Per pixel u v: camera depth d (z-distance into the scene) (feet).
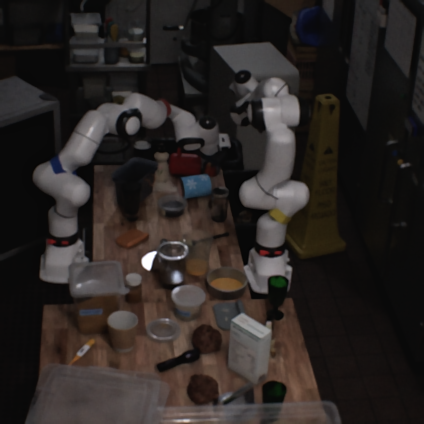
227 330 10.283
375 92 15.295
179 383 9.488
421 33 12.905
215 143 12.186
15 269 16.110
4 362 13.928
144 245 11.790
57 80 23.307
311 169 16.329
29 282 15.762
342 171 18.099
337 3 18.031
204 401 9.211
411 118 13.324
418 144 13.173
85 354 9.806
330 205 16.694
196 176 12.747
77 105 18.479
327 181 16.421
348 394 13.745
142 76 17.839
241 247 12.956
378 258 15.353
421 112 12.953
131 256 11.563
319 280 16.304
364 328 15.157
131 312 9.899
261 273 11.012
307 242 16.813
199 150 12.487
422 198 13.051
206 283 11.145
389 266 14.726
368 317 15.418
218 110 18.152
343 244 17.075
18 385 13.563
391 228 14.683
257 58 17.526
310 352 14.579
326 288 16.093
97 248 11.680
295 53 20.284
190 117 12.113
